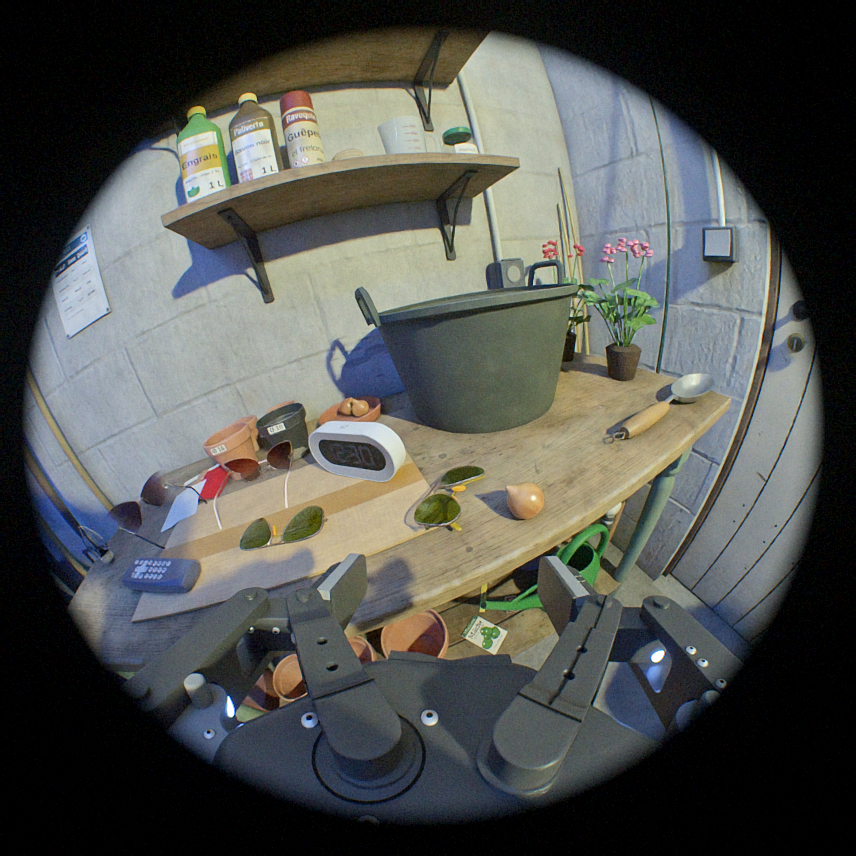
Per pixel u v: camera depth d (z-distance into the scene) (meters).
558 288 0.305
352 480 0.381
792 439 0.318
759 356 0.357
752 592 0.417
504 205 0.589
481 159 0.361
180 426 0.545
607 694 0.506
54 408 0.371
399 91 0.386
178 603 0.212
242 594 0.071
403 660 0.053
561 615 0.079
